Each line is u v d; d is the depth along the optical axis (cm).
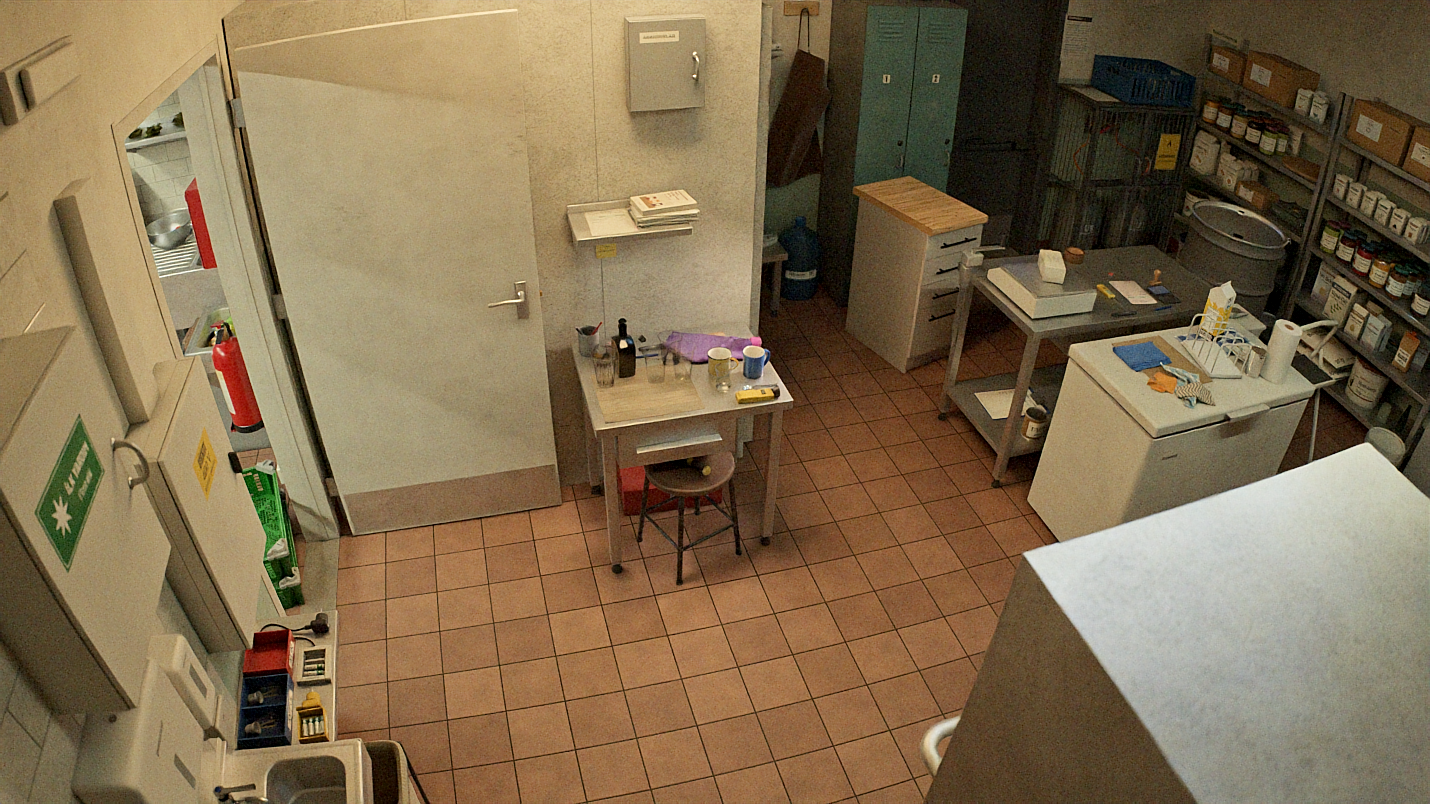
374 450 326.6
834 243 501.6
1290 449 397.6
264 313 283.5
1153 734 64.1
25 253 112.9
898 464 391.8
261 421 317.2
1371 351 387.8
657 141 300.8
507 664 297.5
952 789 103.4
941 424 417.0
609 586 329.9
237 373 301.2
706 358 323.9
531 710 281.3
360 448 324.3
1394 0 353.9
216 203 256.8
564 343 337.4
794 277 505.6
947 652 302.2
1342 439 403.9
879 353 467.2
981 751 95.0
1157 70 514.7
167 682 124.1
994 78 513.2
